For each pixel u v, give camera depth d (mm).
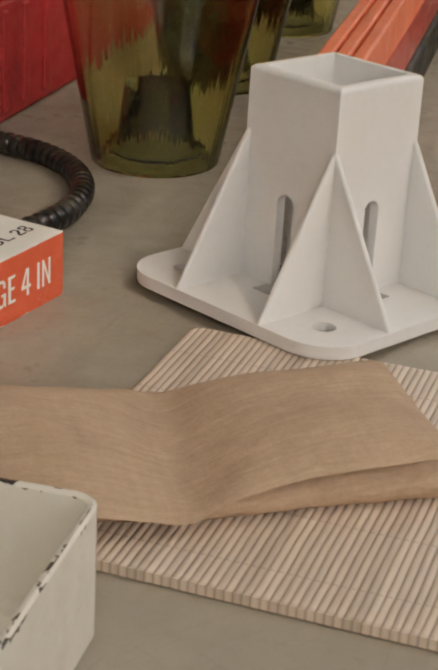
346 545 542
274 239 731
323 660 488
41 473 537
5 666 408
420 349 704
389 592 517
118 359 679
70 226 824
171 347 693
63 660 459
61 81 1055
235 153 737
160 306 734
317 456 553
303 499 553
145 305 734
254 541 541
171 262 760
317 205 694
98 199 864
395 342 697
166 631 498
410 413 582
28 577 491
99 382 658
